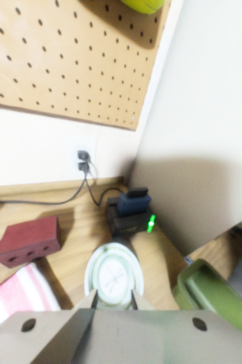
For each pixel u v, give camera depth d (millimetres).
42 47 157
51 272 163
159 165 291
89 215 266
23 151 241
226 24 154
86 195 328
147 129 319
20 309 122
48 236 161
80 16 155
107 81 213
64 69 179
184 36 205
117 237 225
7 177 258
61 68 177
